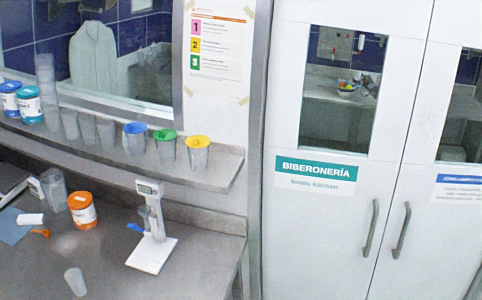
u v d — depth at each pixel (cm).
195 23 93.9
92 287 69.7
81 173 105.2
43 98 98.7
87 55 187.9
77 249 80.3
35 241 74.8
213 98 99.9
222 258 98.1
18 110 86.7
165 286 80.4
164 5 306.3
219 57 96.7
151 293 76.1
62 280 66.9
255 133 102.3
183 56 96.4
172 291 79.5
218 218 108.4
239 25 94.5
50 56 164.9
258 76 97.7
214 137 103.3
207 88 98.9
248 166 105.2
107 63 212.1
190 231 106.4
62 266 71.5
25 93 84.0
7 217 77.0
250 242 113.8
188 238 102.8
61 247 78.0
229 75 98.1
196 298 79.8
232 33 95.0
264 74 99.1
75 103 98.8
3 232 70.5
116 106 99.9
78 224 87.5
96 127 98.1
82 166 106.1
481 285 124.0
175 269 87.9
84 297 65.3
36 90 88.3
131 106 102.7
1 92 81.6
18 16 134.4
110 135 96.1
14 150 101.4
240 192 108.7
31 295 56.6
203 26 94.2
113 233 93.2
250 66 97.7
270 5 94.3
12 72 101.2
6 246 66.6
